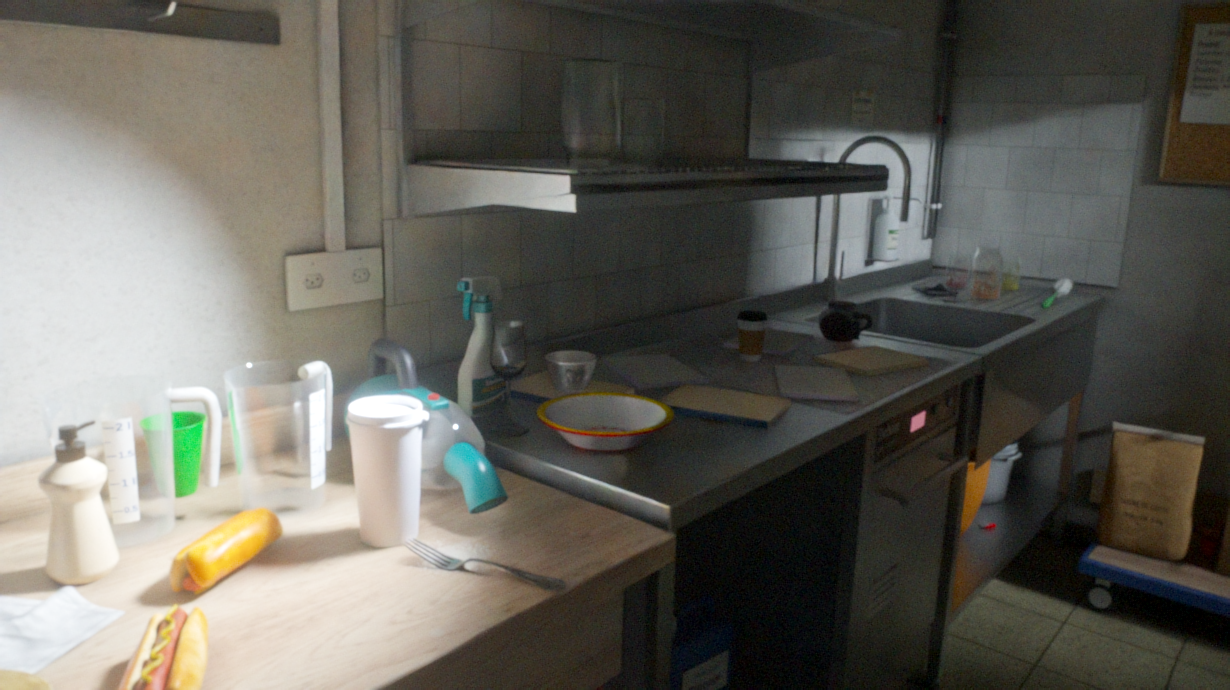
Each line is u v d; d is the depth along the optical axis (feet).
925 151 10.512
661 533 3.800
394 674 2.758
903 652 7.034
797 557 6.253
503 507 4.020
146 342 4.127
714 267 7.536
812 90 8.314
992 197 10.518
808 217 8.623
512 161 5.155
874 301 9.244
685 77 6.841
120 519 3.472
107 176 3.887
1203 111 8.995
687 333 7.278
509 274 5.774
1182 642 8.355
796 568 6.271
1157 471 8.738
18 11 3.518
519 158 5.683
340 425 4.890
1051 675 7.805
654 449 4.624
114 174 3.908
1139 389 9.797
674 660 5.591
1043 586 9.404
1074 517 10.437
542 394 5.397
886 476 6.091
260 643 2.899
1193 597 8.220
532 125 5.724
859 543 5.767
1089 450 10.227
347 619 3.061
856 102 8.999
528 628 3.175
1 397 3.702
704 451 4.614
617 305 6.647
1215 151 8.986
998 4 10.181
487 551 3.593
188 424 4.133
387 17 4.800
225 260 4.355
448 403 4.054
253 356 4.545
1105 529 9.046
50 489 3.120
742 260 7.849
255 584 3.274
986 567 8.389
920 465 6.559
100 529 3.248
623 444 4.517
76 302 3.870
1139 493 8.810
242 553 3.299
